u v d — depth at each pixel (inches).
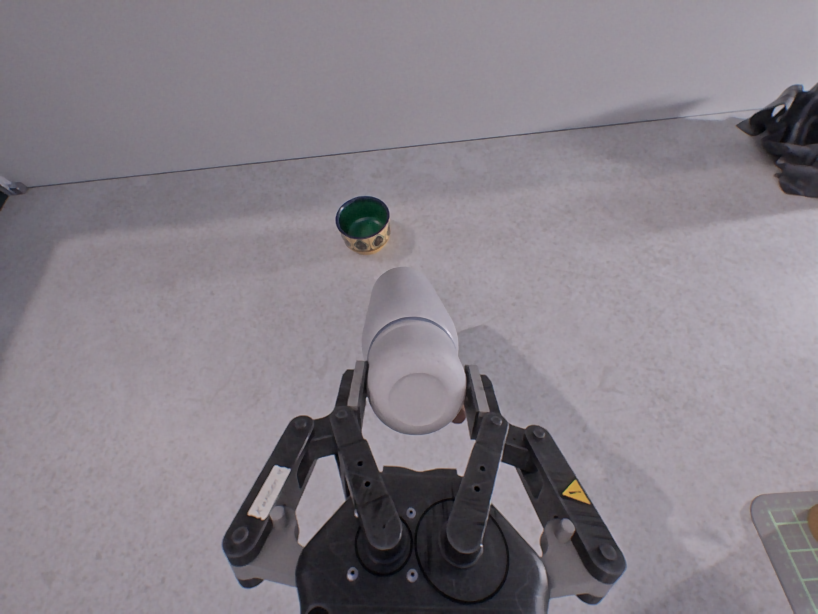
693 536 15.37
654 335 19.48
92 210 27.64
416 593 4.12
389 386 6.95
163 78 22.18
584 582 4.48
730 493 15.96
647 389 18.25
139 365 21.30
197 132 25.73
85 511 17.89
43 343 22.56
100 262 25.19
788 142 23.89
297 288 22.81
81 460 19.05
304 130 26.06
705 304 20.03
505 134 27.34
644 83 24.21
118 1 18.54
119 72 21.72
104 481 18.46
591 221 23.23
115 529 17.40
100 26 19.50
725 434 17.03
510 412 18.31
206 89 22.95
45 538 17.48
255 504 4.92
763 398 17.60
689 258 21.42
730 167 24.27
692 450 16.84
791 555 14.73
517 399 18.57
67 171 28.24
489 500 4.88
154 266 24.62
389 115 25.34
